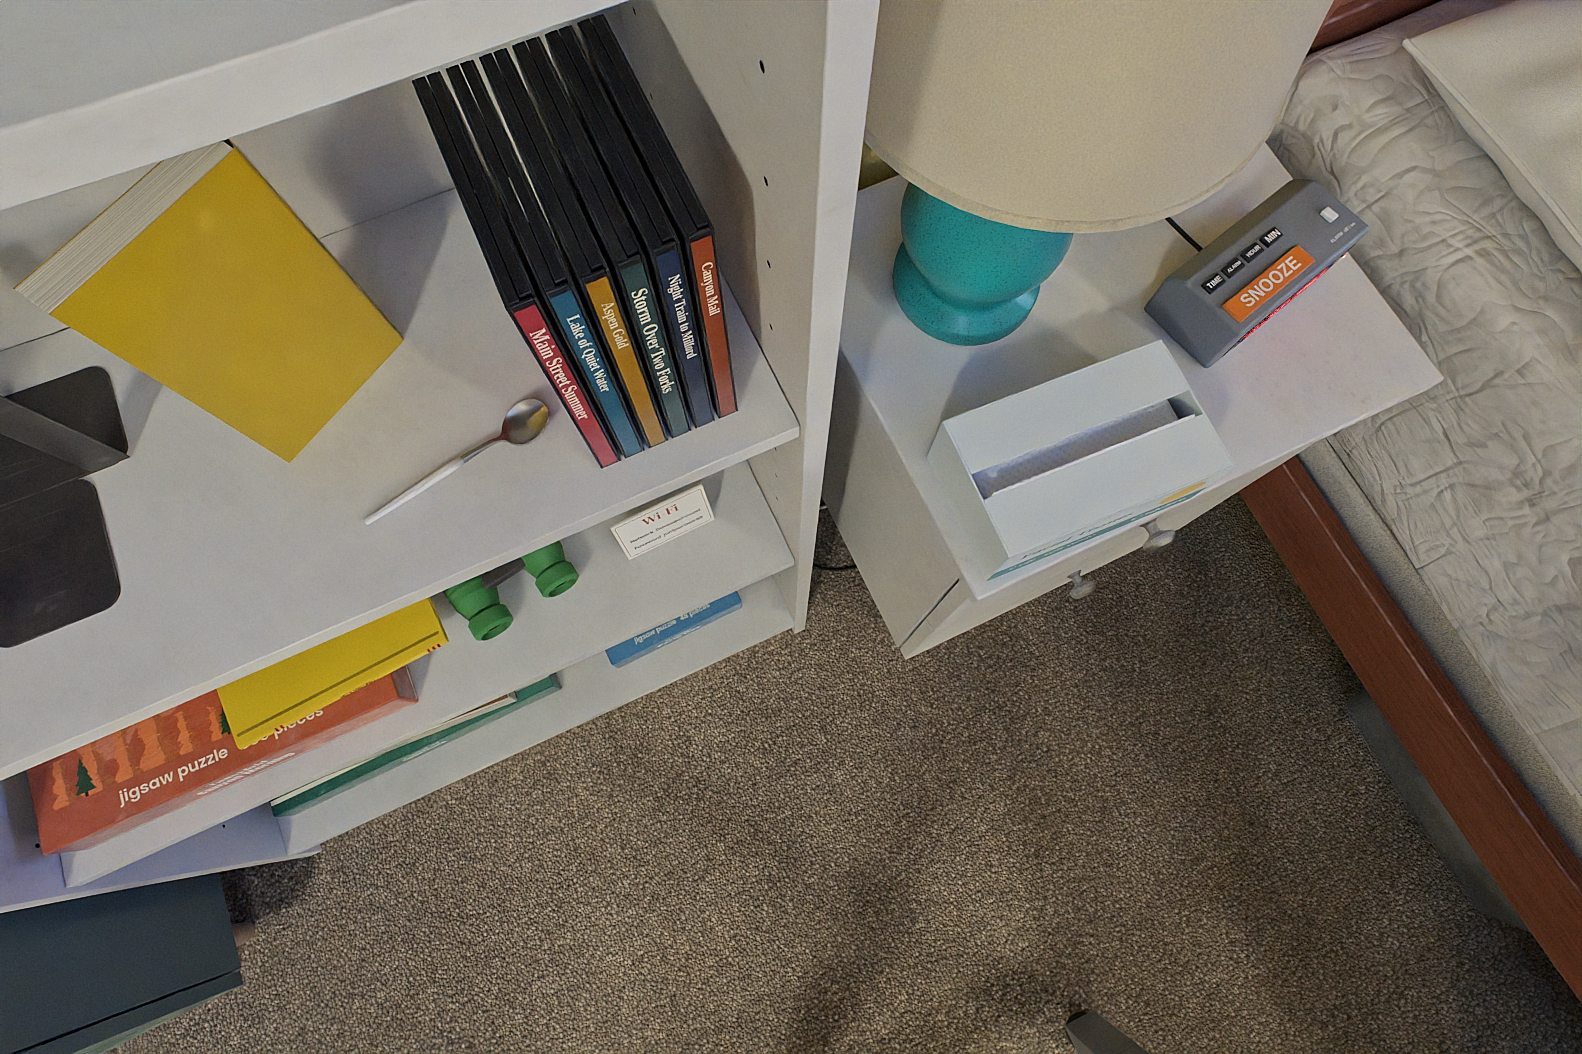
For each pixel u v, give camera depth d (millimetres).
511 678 839
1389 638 1005
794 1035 1136
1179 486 625
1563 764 859
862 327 745
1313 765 1238
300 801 1089
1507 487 823
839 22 246
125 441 535
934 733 1251
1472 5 860
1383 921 1179
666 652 1196
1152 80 380
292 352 483
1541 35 740
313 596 508
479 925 1174
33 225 489
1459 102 775
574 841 1206
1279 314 751
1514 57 747
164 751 769
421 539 518
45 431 482
